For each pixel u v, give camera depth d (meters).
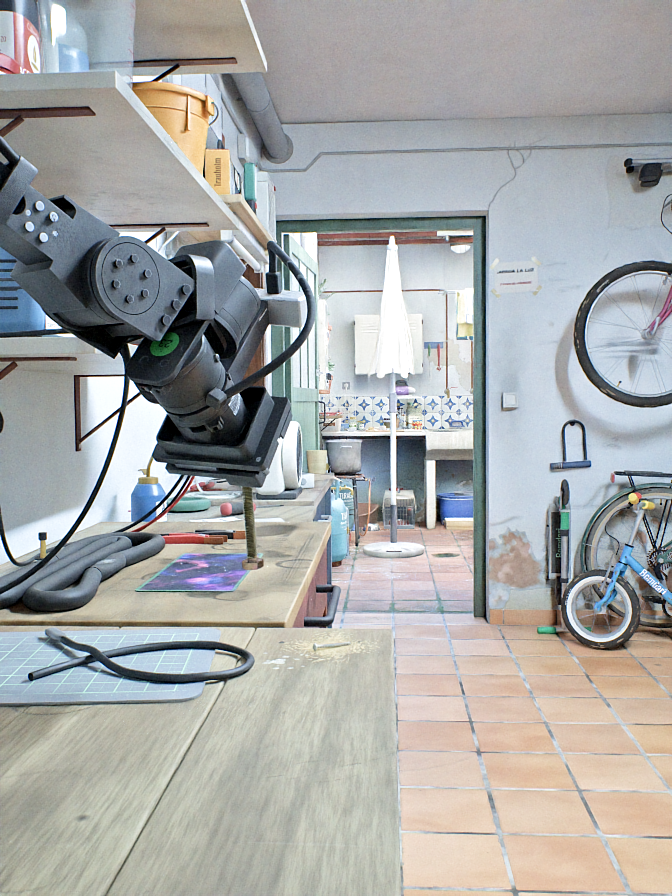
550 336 4.222
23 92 0.956
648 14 3.069
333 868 0.453
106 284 0.565
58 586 1.095
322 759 0.591
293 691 0.730
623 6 3.005
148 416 2.222
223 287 0.652
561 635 4.091
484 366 4.378
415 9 3.018
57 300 0.580
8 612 1.015
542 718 3.036
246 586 1.145
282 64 3.507
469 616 4.465
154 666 0.793
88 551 1.305
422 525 7.706
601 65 3.537
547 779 2.547
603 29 3.191
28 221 0.538
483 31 3.201
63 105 0.999
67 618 0.984
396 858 0.463
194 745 0.617
